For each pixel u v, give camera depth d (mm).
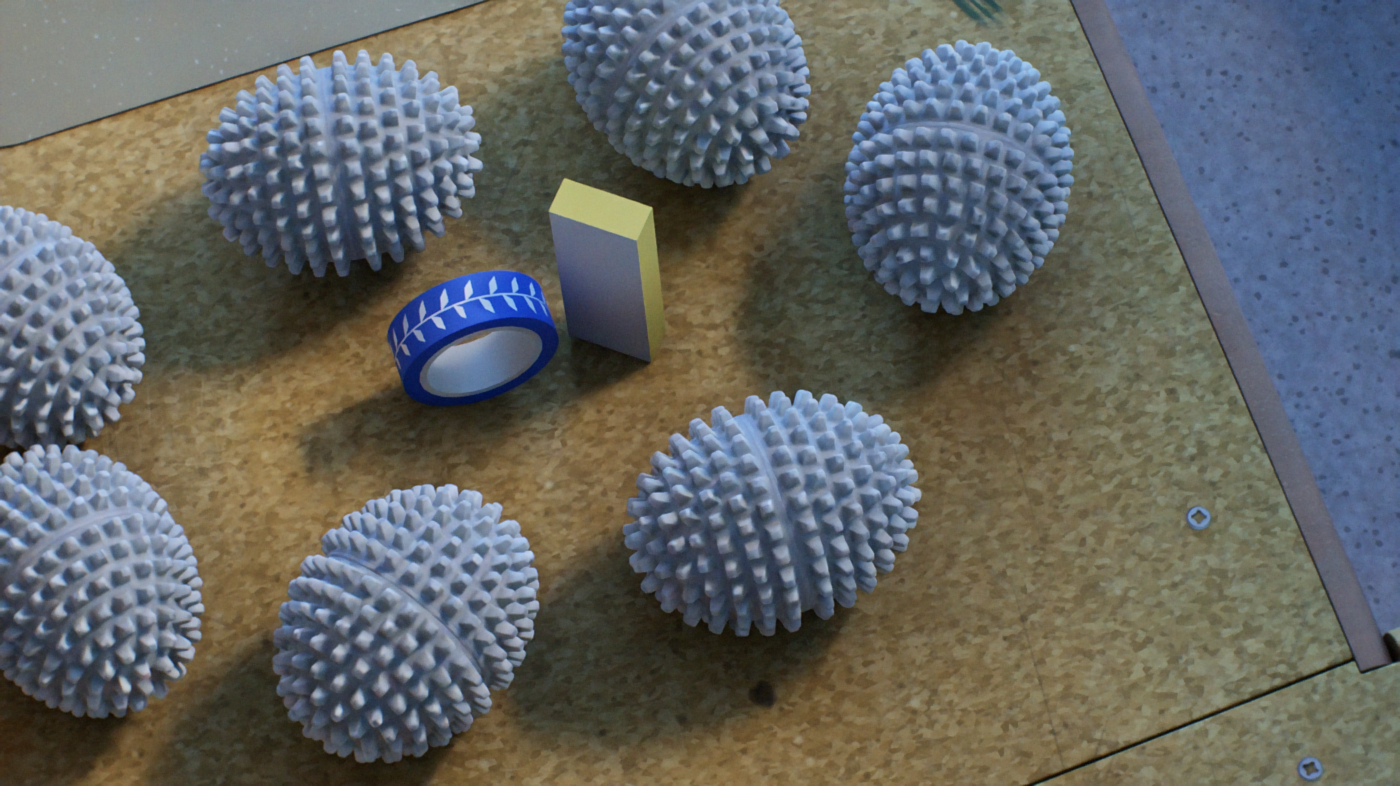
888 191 975
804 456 929
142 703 943
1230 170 1904
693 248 1026
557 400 1006
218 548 990
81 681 932
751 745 959
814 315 1015
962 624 972
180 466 1002
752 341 1012
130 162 1046
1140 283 1016
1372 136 1910
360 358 1015
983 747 956
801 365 1009
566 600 979
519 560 939
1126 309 1013
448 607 918
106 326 971
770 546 928
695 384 1007
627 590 980
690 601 935
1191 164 1906
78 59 1062
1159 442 994
